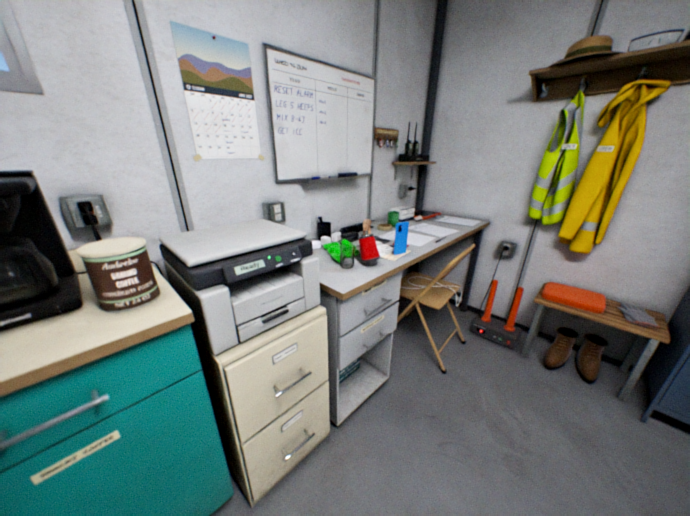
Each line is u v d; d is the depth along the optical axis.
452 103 1.960
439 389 1.528
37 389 0.517
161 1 0.863
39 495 0.566
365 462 1.167
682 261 1.395
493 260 2.052
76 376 0.554
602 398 1.475
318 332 0.991
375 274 1.107
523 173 1.770
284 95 1.219
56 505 0.593
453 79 1.914
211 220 1.155
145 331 0.603
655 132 1.344
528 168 1.743
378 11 1.481
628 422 1.345
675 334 1.335
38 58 0.725
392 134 1.834
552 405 1.433
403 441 1.252
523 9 1.562
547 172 1.564
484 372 1.647
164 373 0.679
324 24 1.279
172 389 0.706
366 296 1.113
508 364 1.710
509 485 1.088
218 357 0.767
